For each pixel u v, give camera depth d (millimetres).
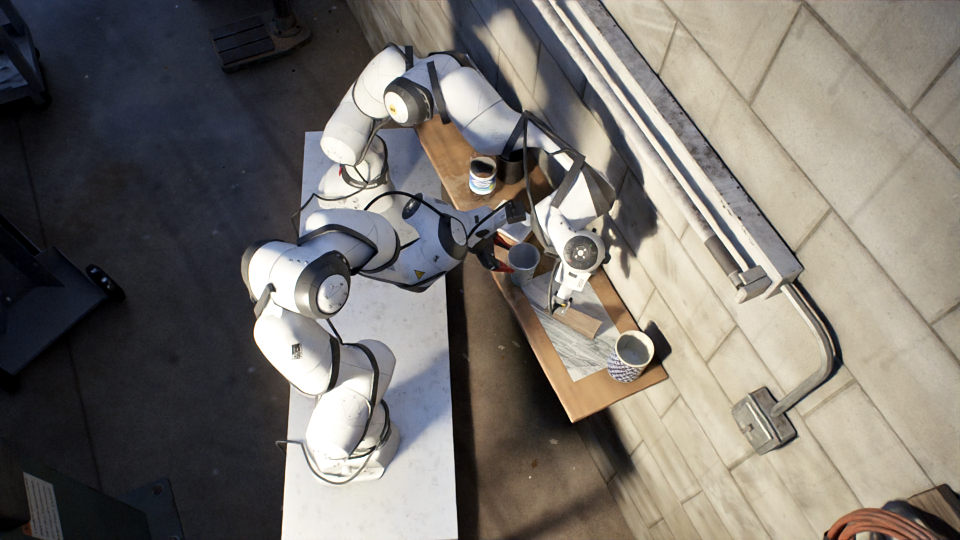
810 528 1432
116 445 2697
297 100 3478
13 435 2708
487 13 1992
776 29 1009
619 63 1344
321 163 2180
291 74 3553
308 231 1297
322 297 1212
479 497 2631
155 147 3335
